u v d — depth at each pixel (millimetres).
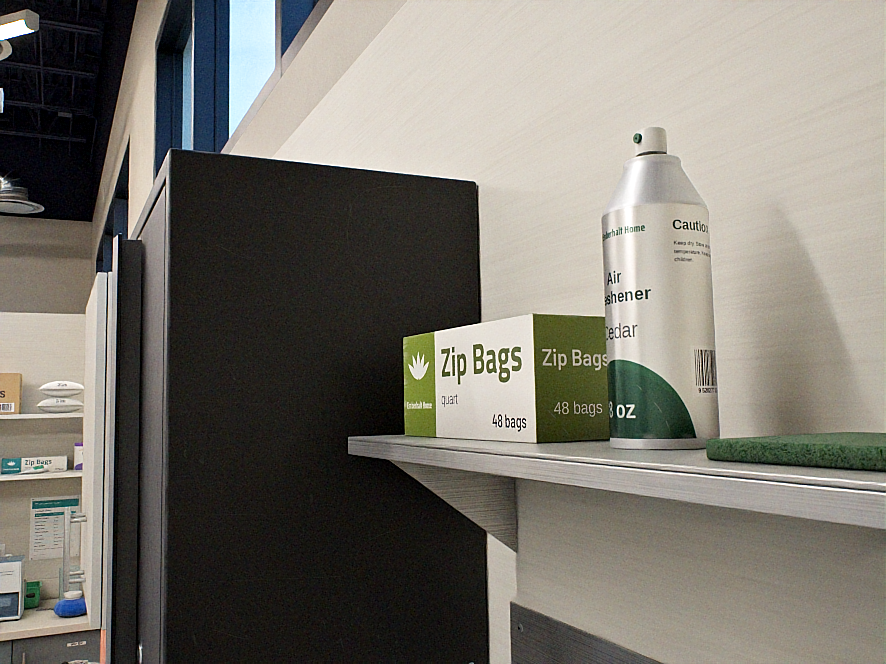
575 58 700
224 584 710
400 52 1062
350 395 775
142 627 838
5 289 9901
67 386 4086
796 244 487
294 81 1541
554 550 713
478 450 497
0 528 4114
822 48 473
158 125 3790
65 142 10342
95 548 1556
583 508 675
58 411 4064
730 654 527
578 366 554
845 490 267
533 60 763
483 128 850
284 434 745
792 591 484
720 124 545
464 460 514
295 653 731
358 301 787
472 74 875
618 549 633
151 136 3916
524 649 744
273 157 1679
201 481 710
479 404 597
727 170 538
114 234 6428
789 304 490
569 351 551
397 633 773
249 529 724
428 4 984
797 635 480
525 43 776
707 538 547
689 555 562
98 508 1565
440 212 834
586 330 560
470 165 875
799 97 487
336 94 1305
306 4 1692
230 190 744
